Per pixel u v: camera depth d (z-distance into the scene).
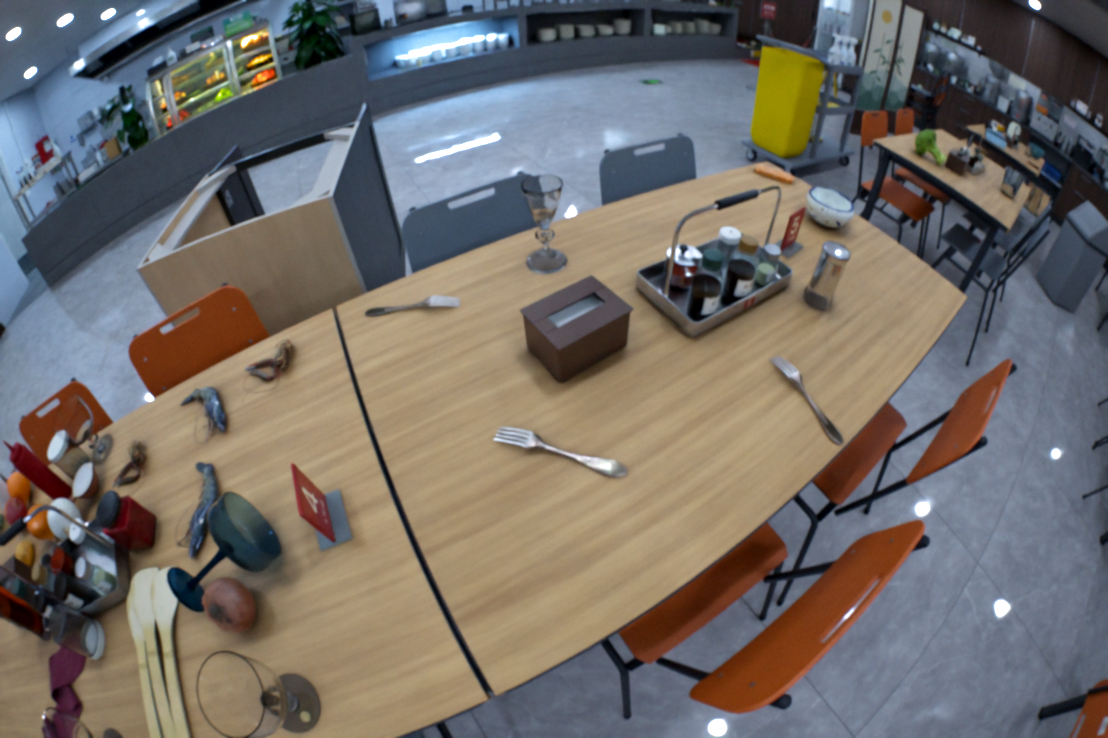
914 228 2.418
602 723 0.881
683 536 0.514
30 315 2.386
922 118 3.241
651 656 0.651
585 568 0.494
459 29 4.276
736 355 0.708
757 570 0.741
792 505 1.262
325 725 0.348
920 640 0.875
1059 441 1.212
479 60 4.297
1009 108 3.148
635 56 5.182
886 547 0.457
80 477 0.495
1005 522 1.052
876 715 0.757
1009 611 0.820
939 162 1.405
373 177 1.449
